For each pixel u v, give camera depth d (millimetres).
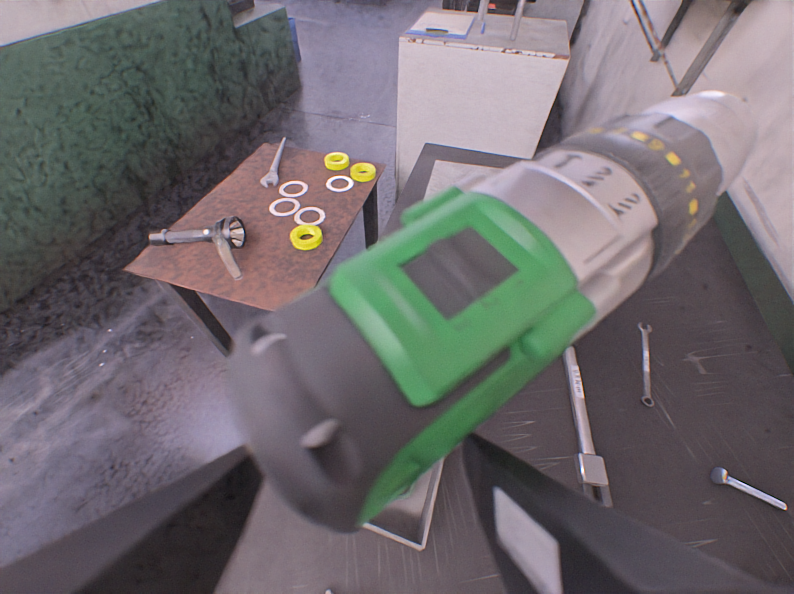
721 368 510
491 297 66
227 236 844
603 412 463
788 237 607
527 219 73
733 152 106
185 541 56
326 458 59
